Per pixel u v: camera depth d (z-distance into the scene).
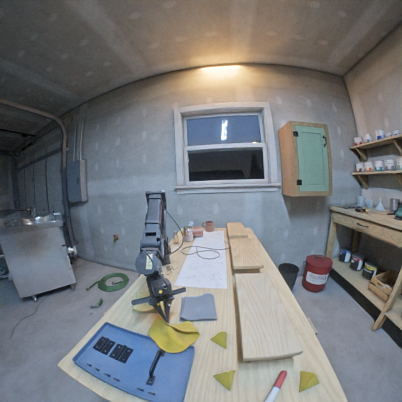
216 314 0.406
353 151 1.135
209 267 0.731
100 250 1.963
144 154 1.656
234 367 0.215
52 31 0.476
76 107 1.832
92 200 1.892
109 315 0.385
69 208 2.032
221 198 1.536
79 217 1.993
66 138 1.842
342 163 1.195
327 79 1.081
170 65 1.366
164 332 0.314
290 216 1.402
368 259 0.947
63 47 0.700
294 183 1.106
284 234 1.433
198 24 0.797
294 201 1.378
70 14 0.410
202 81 1.429
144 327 0.355
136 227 1.776
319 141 1.005
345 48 0.594
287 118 1.294
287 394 0.112
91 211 1.917
